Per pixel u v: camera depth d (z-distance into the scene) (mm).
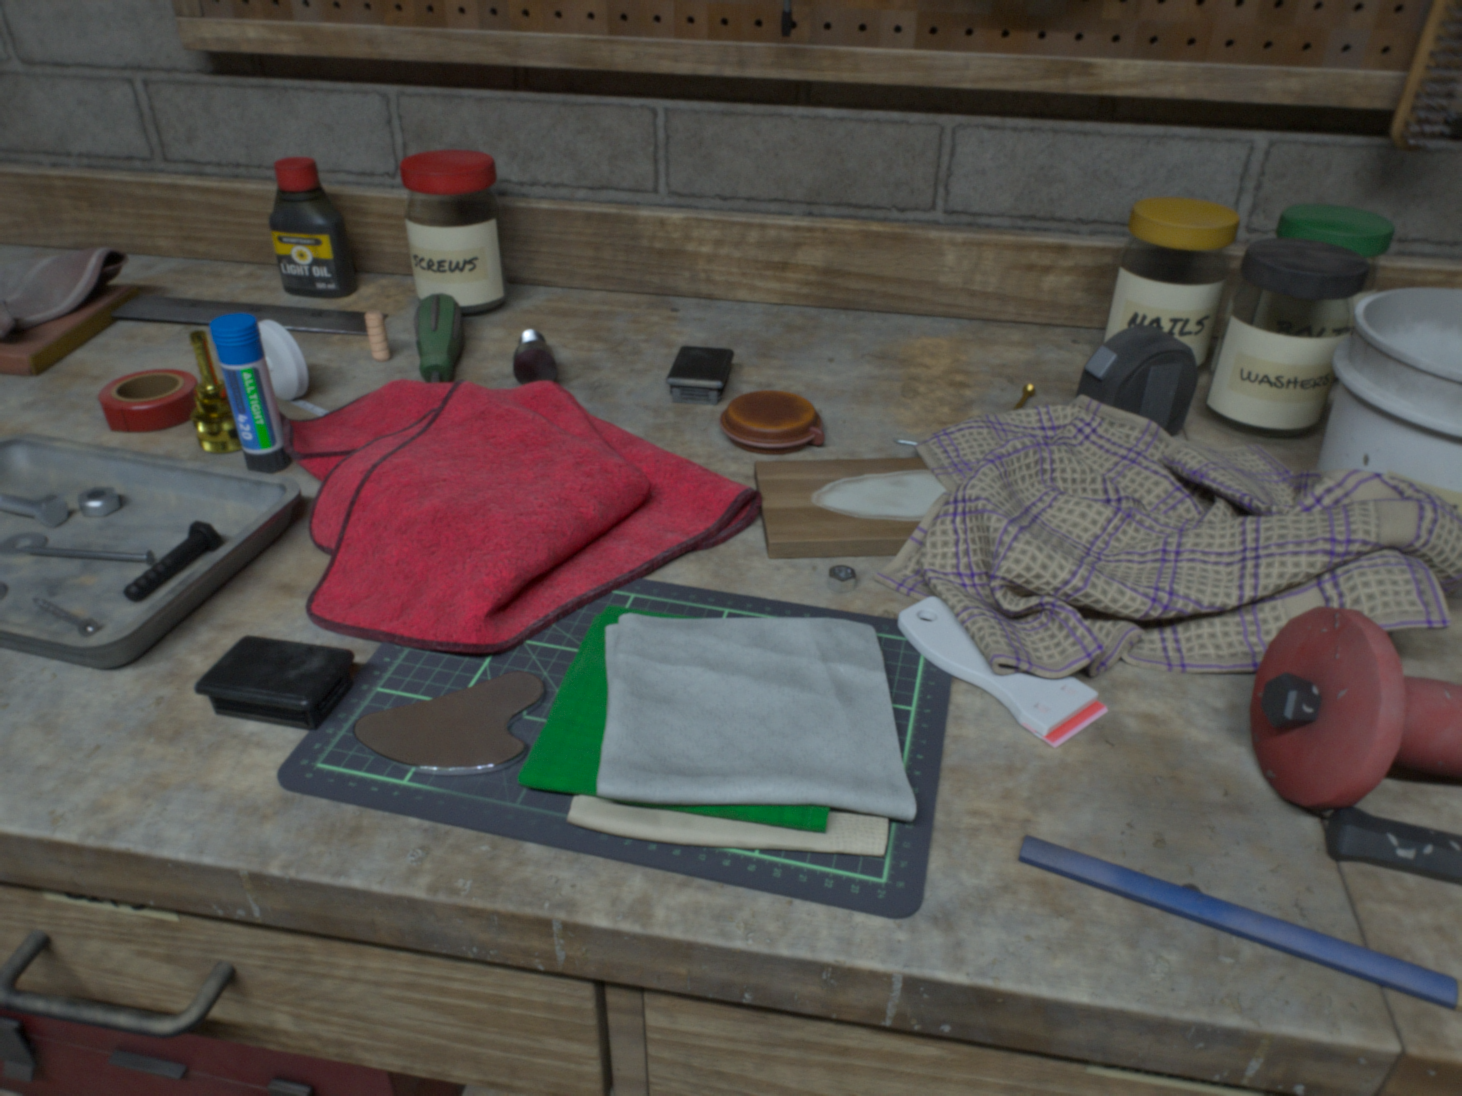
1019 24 762
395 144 913
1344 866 429
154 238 976
